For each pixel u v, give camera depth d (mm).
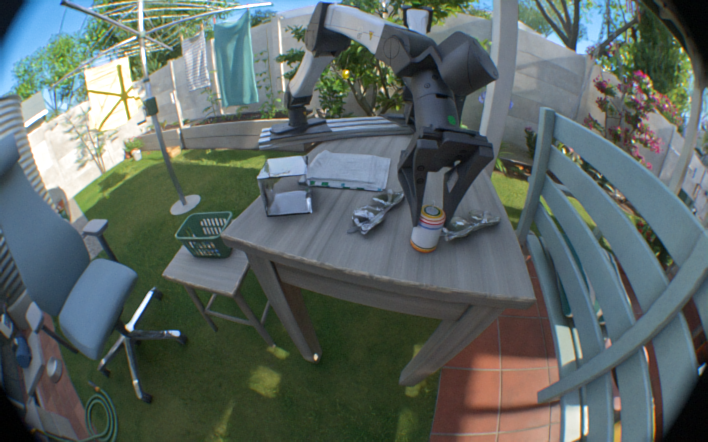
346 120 800
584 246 317
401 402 628
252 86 1669
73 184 2231
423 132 207
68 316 280
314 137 679
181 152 3121
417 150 203
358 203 398
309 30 366
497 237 315
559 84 1681
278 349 818
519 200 1694
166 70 3199
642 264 125
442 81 233
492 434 433
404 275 268
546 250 627
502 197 1769
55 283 296
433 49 206
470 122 2516
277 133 641
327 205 394
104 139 2663
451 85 214
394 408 610
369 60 1458
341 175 468
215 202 1763
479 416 516
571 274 358
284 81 2920
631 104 1000
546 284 510
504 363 678
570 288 351
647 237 566
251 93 1716
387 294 330
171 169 1509
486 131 893
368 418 584
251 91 1702
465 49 173
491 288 239
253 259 379
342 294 368
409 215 368
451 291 246
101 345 319
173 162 2752
